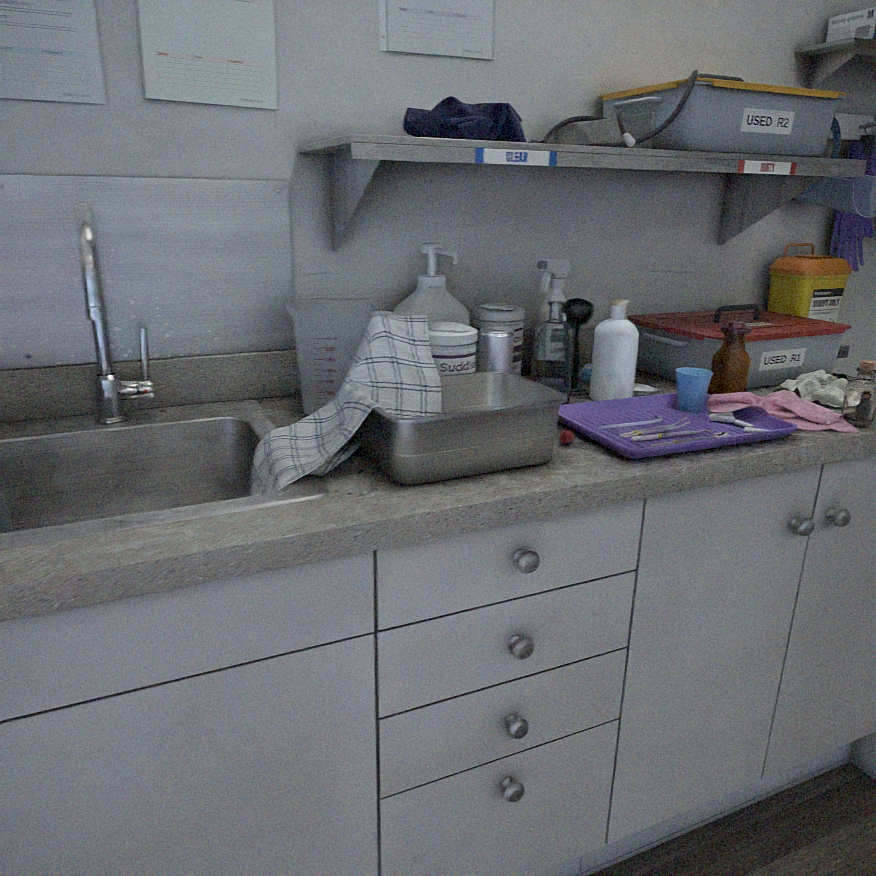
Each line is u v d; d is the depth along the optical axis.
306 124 1.292
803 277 1.736
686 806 1.395
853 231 1.888
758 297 1.875
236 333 1.345
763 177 1.621
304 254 1.358
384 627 0.973
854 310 2.044
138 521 0.851
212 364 1.331
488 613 1.042
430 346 1.183
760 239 1.819
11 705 0.794
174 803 0.917
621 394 1.367
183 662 0.865
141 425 1.211
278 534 0.832
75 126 1.149
